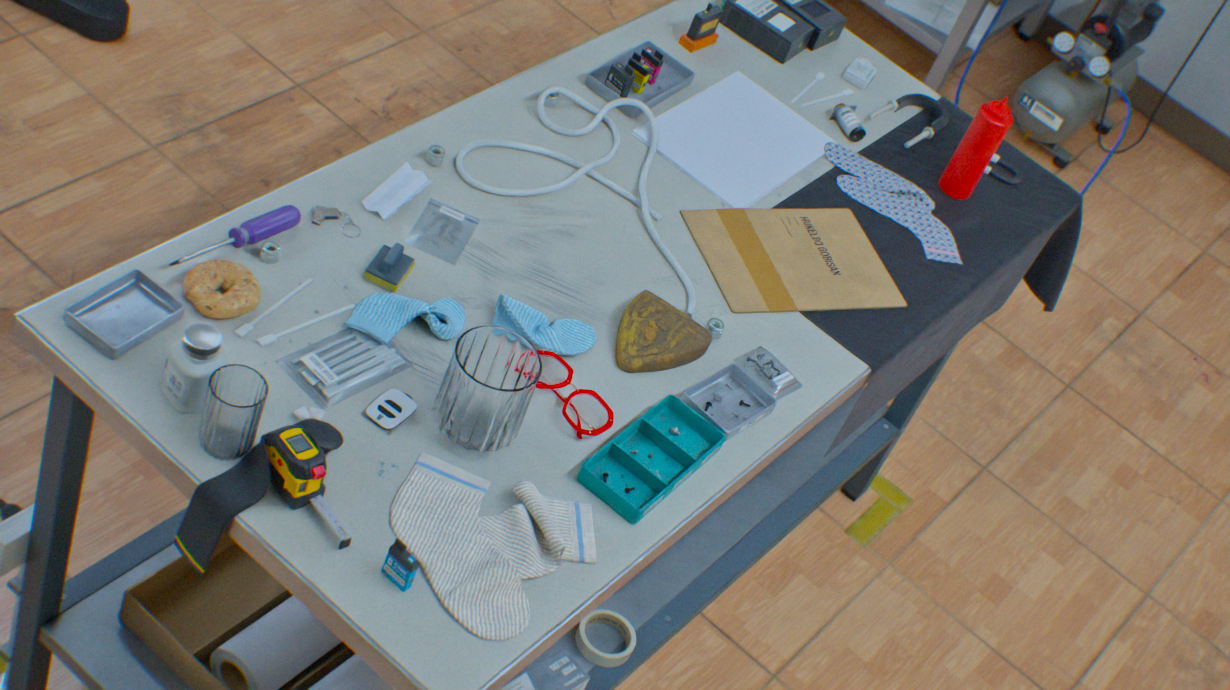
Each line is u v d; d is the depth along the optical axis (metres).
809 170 2.878
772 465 3.238
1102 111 4.830
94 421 3.119
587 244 2.582
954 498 3.658
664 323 2.466
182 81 3.818
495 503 2.190
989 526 3.632
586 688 2.772
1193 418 4.088
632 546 2.210
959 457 3.750
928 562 3.508
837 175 2.891
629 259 2.588
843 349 2.596
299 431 2.082
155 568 2.681
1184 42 4.821
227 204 3.599
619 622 2.857
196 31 3.949
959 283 2.787
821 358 2.567
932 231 2.861
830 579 3.396
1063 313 4.214
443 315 2.349
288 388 2.216
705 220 2.698
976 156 2.886
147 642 2.581
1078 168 4.677
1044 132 4.547
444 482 2.182
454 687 1.987
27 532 2.445
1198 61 4.819
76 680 2.763
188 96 3.790
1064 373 4.057
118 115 3.682
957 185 2.927
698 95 2.921
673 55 2.987
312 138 3.819
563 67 2.866
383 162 2.569
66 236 3.403
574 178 2.657
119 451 3.091
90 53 3.789
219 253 2.341
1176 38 4.830
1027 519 3.682
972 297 2.831
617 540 2.210
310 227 2.428
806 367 2.543
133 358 2.173
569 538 2.182
